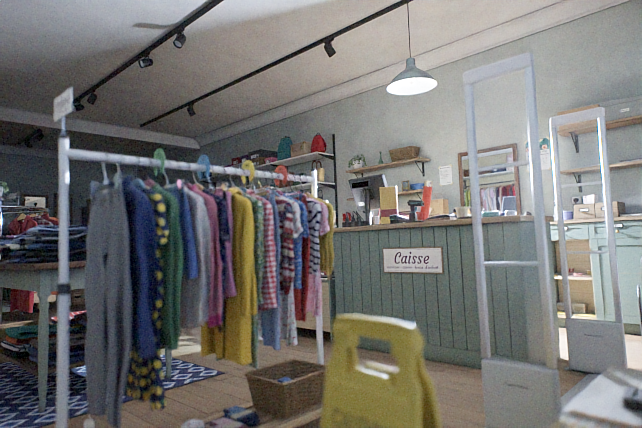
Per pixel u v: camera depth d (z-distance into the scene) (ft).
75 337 8.557
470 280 9.187
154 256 4.498
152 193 4.672
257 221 5.491
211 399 7.850
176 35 13.985
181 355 11.172
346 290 11.477
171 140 26.746
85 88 18.933
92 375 4.767
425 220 10.009
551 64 14.033
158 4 12.695
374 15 13.603
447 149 16.380
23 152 28.798
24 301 14.479
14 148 28.369
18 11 12.897
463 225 9.315
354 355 3.327
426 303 9.875
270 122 23.351
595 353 8.445
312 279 6.580
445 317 9.555
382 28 14.589
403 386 2.815
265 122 23.578
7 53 15.509
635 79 12.559
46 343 7.702
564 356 9.759
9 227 15.148
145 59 15.359
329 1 12.846
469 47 15.724
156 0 12.493
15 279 8.936
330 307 11.786
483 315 6.129
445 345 9.545
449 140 16.334
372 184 11.957
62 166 4.454
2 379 9.798
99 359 4.706
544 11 13.855
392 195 11.366
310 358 10.315
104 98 20.220
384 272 10.644
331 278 11.879
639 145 12.453
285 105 21.964
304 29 14.432
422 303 9.944
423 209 10.883
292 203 5.991
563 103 13.769
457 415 6.712
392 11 13.552
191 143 27.696
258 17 13.577
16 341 8.914
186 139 27.469
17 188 28.520
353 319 3.235
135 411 7.455
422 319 9.936
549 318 5.564
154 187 4.936
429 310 9.821
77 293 23.335
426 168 16.961
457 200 16.066
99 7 12.772
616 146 12.812
